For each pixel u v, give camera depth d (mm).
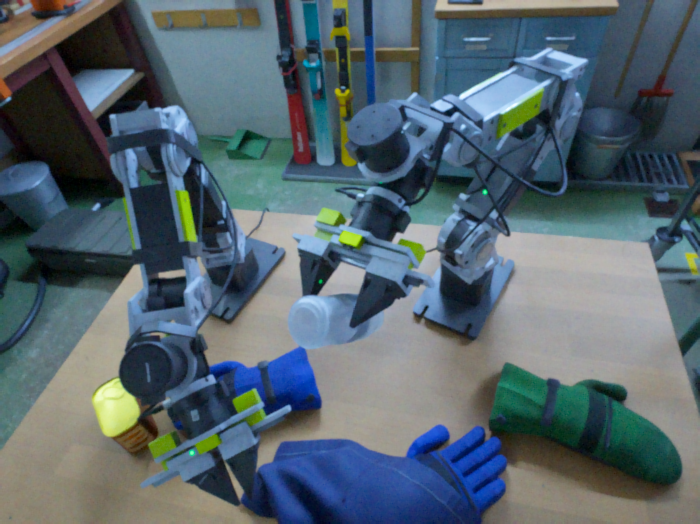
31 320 1933
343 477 633
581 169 2156
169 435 556
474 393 743
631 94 2136
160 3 2321
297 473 647
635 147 2321
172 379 490
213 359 836
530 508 622
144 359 492
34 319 1951
